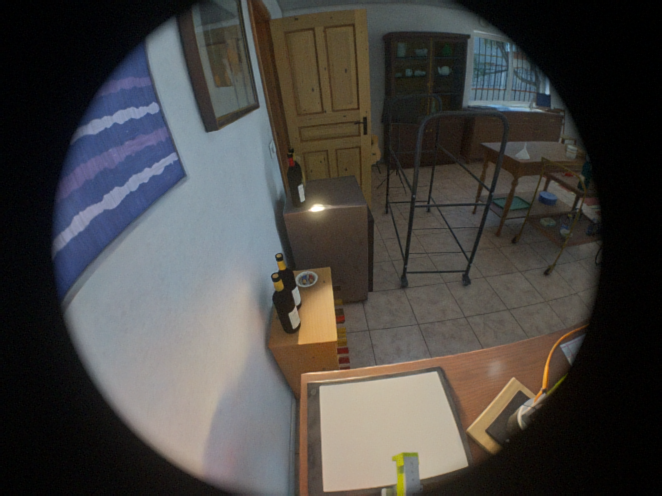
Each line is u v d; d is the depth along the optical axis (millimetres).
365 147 2467
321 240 1424
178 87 494
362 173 2634
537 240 2129
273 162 1511
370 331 1583
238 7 843
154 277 384
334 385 599
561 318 1424
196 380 452
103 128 266
